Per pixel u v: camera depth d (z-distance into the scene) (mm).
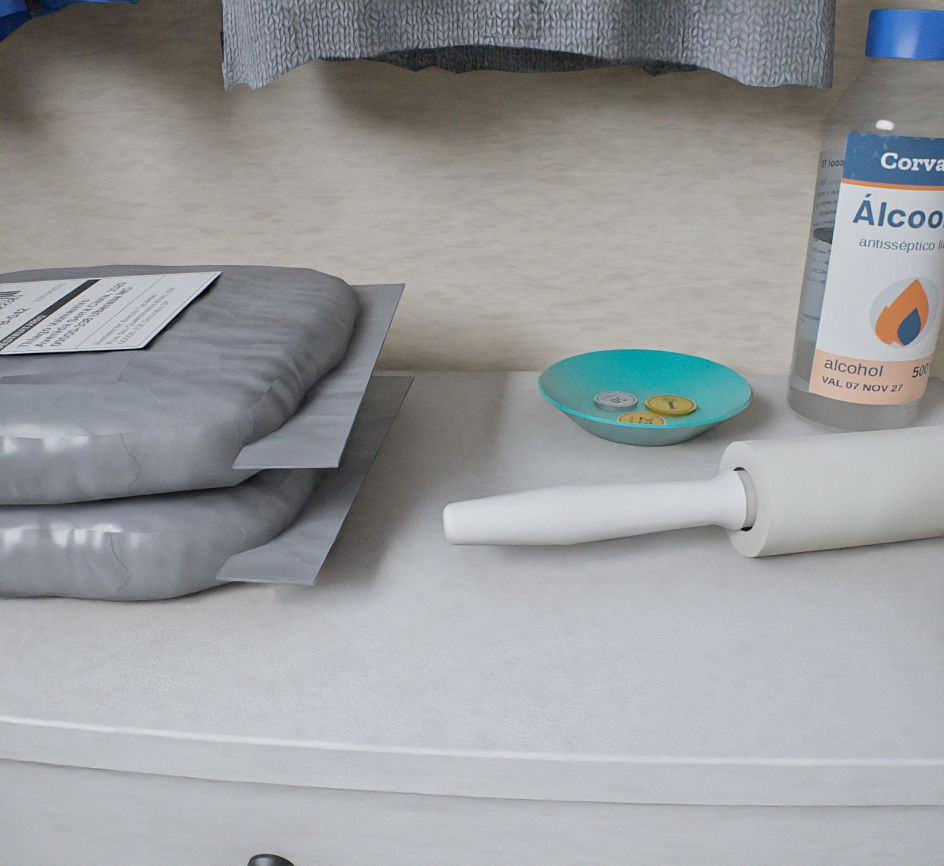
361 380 332
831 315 401
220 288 378
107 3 446
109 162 491
